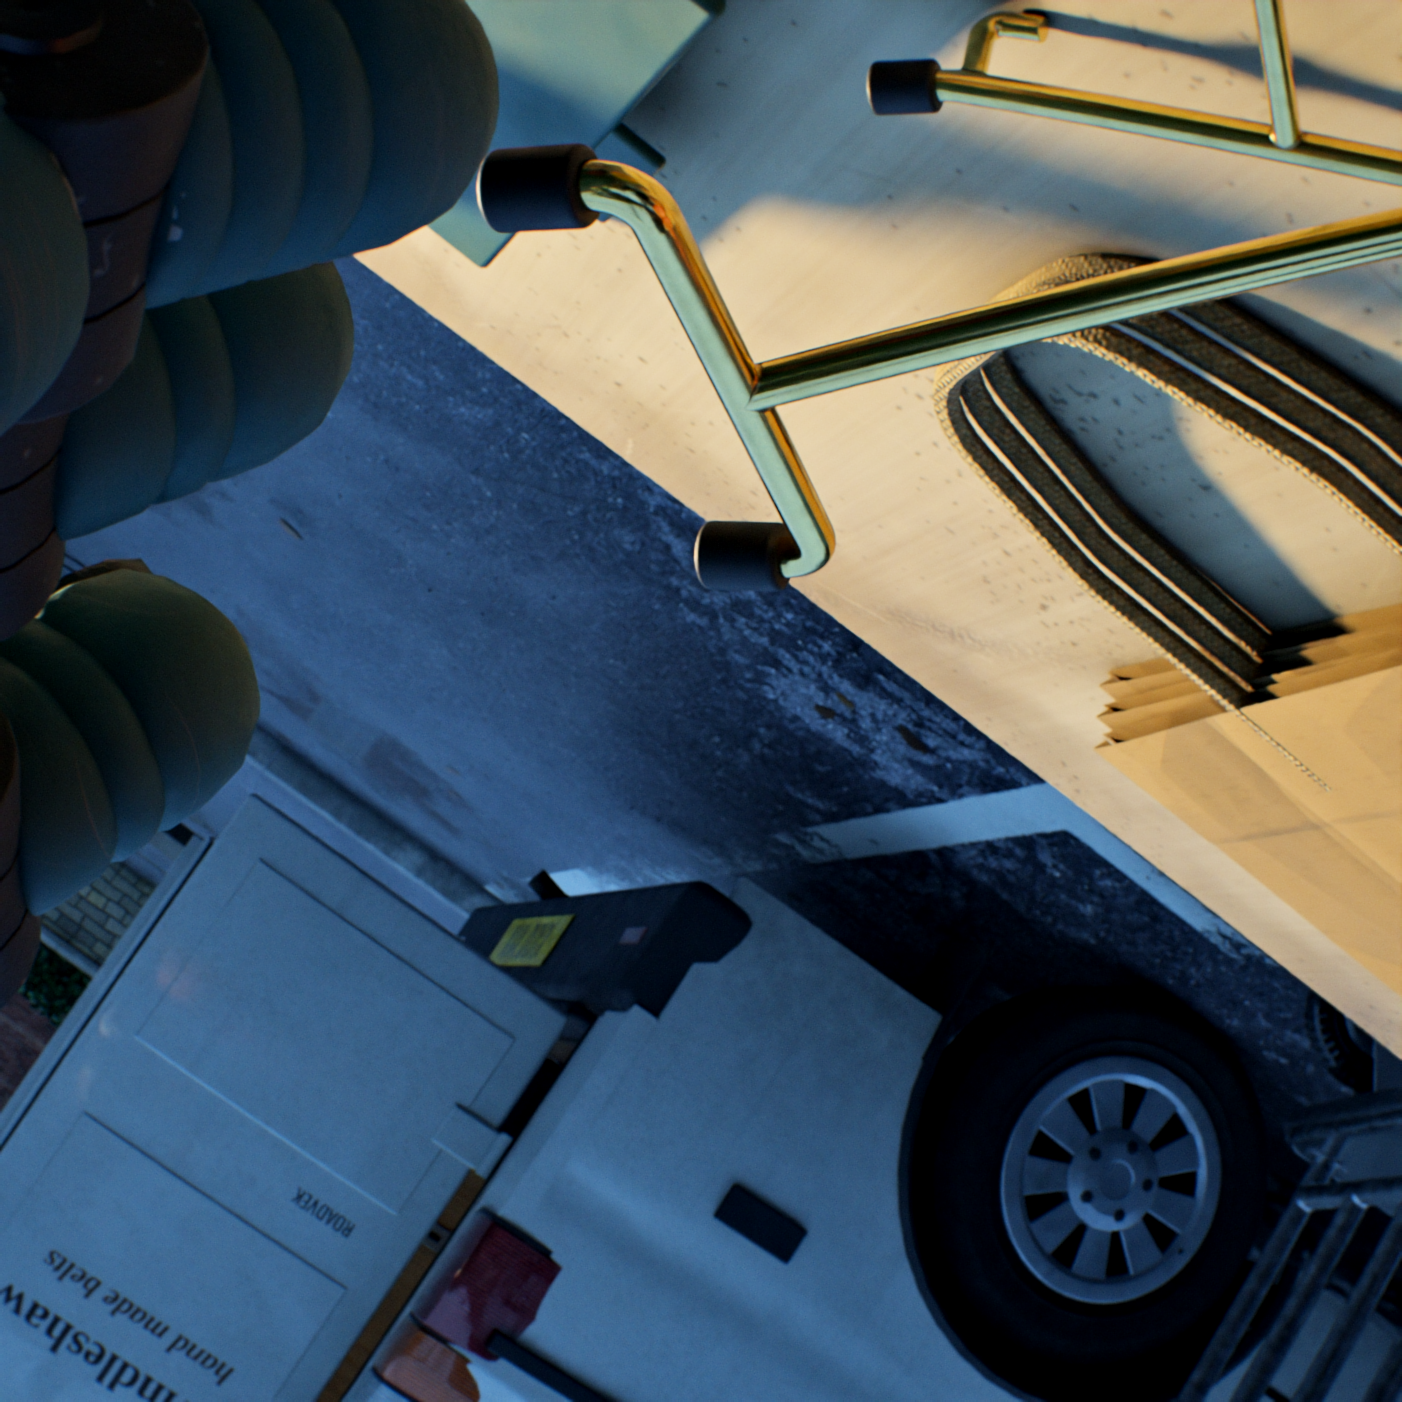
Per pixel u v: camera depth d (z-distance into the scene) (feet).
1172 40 0.729
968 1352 10.016
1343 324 0.819
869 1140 10.067
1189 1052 10.730
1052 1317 10.325
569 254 1.194
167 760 0.343
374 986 10.343
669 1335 9.625
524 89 0.935
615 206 0.488
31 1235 9.674
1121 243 0.865
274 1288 10.004
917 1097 10.149
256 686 0.362
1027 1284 10.307
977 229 0.922
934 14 0.799
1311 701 1.023
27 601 0.305
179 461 0.312
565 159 0.485
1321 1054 8.094
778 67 0.898
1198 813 1.238
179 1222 9.904
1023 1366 11.199
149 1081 9.959
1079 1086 10.533
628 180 0.486
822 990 10.143
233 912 10.174
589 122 0.929
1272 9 0.632
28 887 0.330
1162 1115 10.667
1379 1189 7.252
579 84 0.903
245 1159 10.055
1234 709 1.086
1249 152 0.698
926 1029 10.293
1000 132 0.845
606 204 0.488
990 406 1.013
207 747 0.348
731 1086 9.888
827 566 1.387
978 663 1.379
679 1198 9.729
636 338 1.244
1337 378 0.843
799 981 10.110
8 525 0.288
